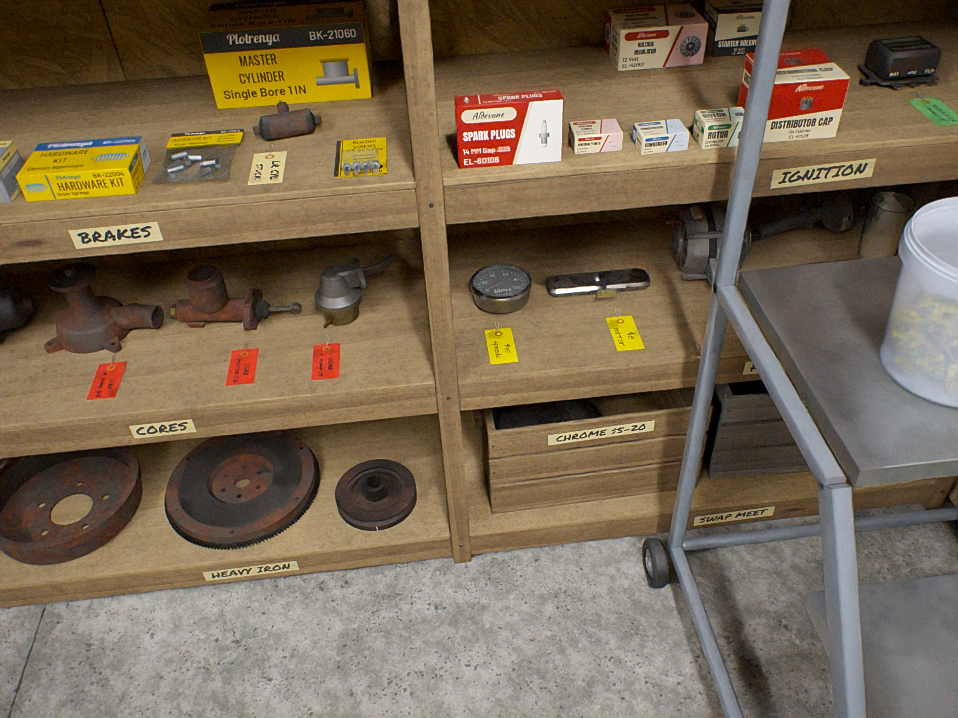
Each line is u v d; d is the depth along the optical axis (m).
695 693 1.526
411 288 1.624
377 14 1.458
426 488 1.787
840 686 0.957
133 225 1.161
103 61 1.458
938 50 1.324
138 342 1.525
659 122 1.218
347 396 1.416
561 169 1.181
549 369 1.431
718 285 1.225
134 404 1.399
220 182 1.183
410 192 1.177
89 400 1.410
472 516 1.726
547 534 1.728
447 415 1.470
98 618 1.687
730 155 1.196
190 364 1.473
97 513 1.759
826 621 1.073
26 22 1.403
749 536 1.653
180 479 1.788
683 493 1.529
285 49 1.320
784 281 1.213
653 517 1.731
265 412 1.418
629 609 1.662
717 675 1.432
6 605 1.679
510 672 1.569
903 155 1.229
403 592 1.710
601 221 1.789
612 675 1.558
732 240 1.171
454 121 1.308
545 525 1.706
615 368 1.444
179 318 1.530
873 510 1.827
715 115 1.202
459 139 1.159
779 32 0.983
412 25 1.027
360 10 1.343
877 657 1.034
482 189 1.187
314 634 1.644
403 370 1.441
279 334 1.529
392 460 1.852
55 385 1.442
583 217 1.777
